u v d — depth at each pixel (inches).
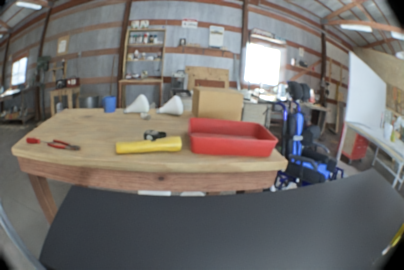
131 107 45.76
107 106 45.17
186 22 138.03
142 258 10.93
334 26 144.36
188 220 15.57
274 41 148.97
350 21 95.34
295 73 164.97
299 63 156.60
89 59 137.11
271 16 142.33
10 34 86.61
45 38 115.98
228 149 28.32
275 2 138.43
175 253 11.90
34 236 31.71
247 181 28.52
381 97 76.98
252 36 147.68
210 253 12.12
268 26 147.08
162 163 25.18
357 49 149.13
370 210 13.09
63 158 22.97
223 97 44.03
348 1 80.85
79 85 142.87
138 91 153.38
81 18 121.06
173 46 145.18
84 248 10.15
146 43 131.00
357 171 91.02
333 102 180.09
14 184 49.06
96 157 24.24
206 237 13.76
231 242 13.25
